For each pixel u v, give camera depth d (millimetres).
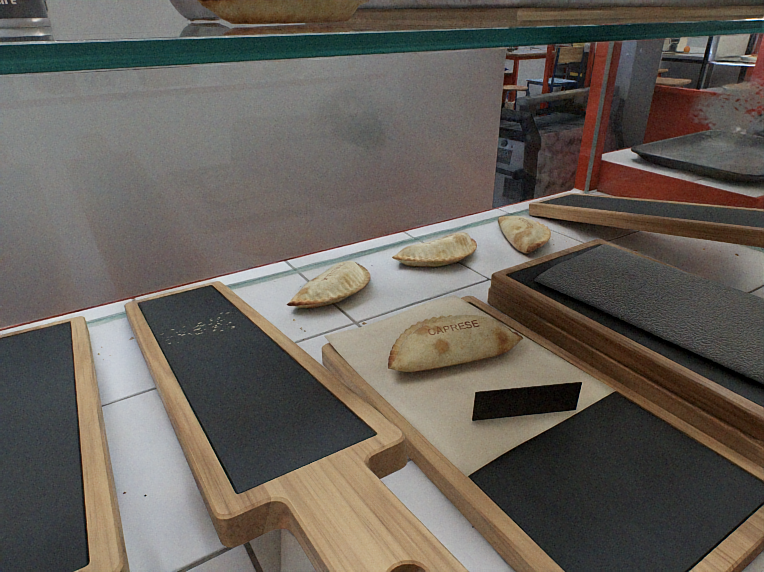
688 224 683
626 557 322
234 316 528
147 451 429
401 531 238
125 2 702
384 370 489
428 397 454
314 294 618
